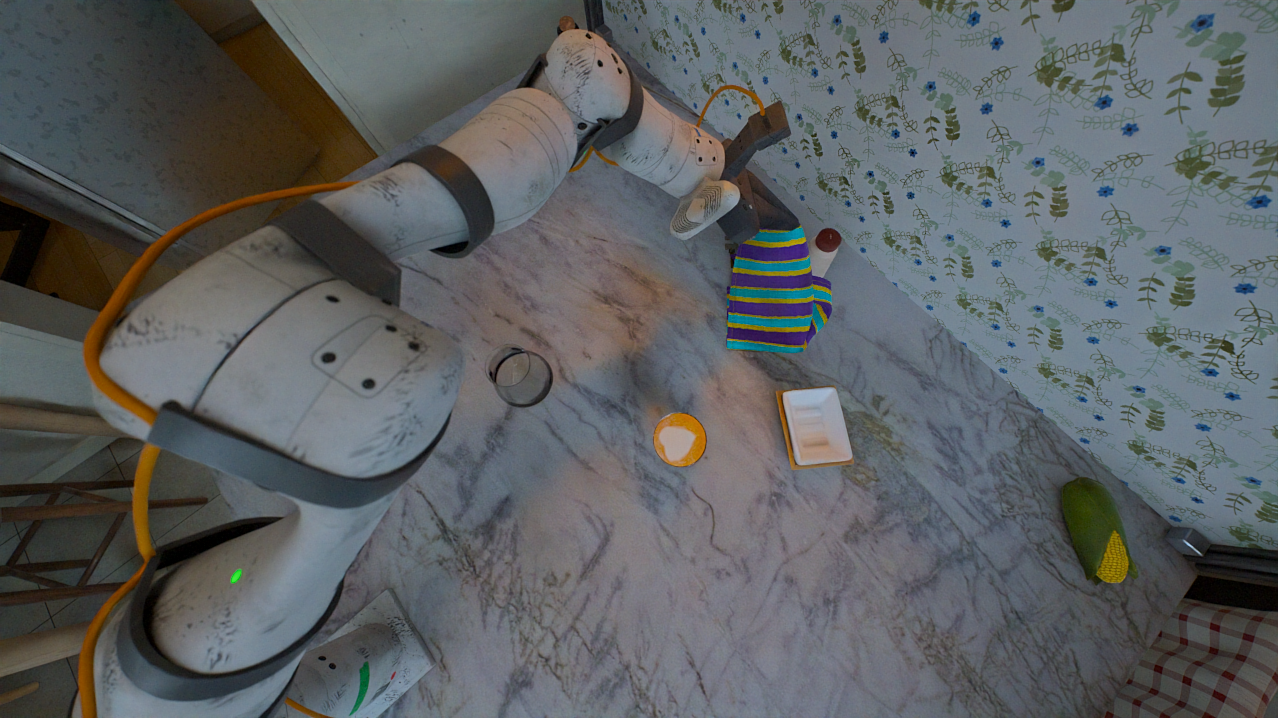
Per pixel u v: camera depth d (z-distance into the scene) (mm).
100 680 201
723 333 748
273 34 1960
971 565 632
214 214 201
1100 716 575
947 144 552
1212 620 640
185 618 200
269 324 154
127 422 148
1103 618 611
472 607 613
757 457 681
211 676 199
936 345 742
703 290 774
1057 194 493
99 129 1147
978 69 476
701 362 731
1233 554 593
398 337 178
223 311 149
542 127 293
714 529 647
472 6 1063
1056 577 628
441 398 184
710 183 449
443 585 622
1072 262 526
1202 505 594
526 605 614
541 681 585
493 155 260
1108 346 556
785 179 825
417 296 769
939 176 587
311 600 209
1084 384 616
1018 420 701
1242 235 399
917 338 746
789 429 650
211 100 1337
